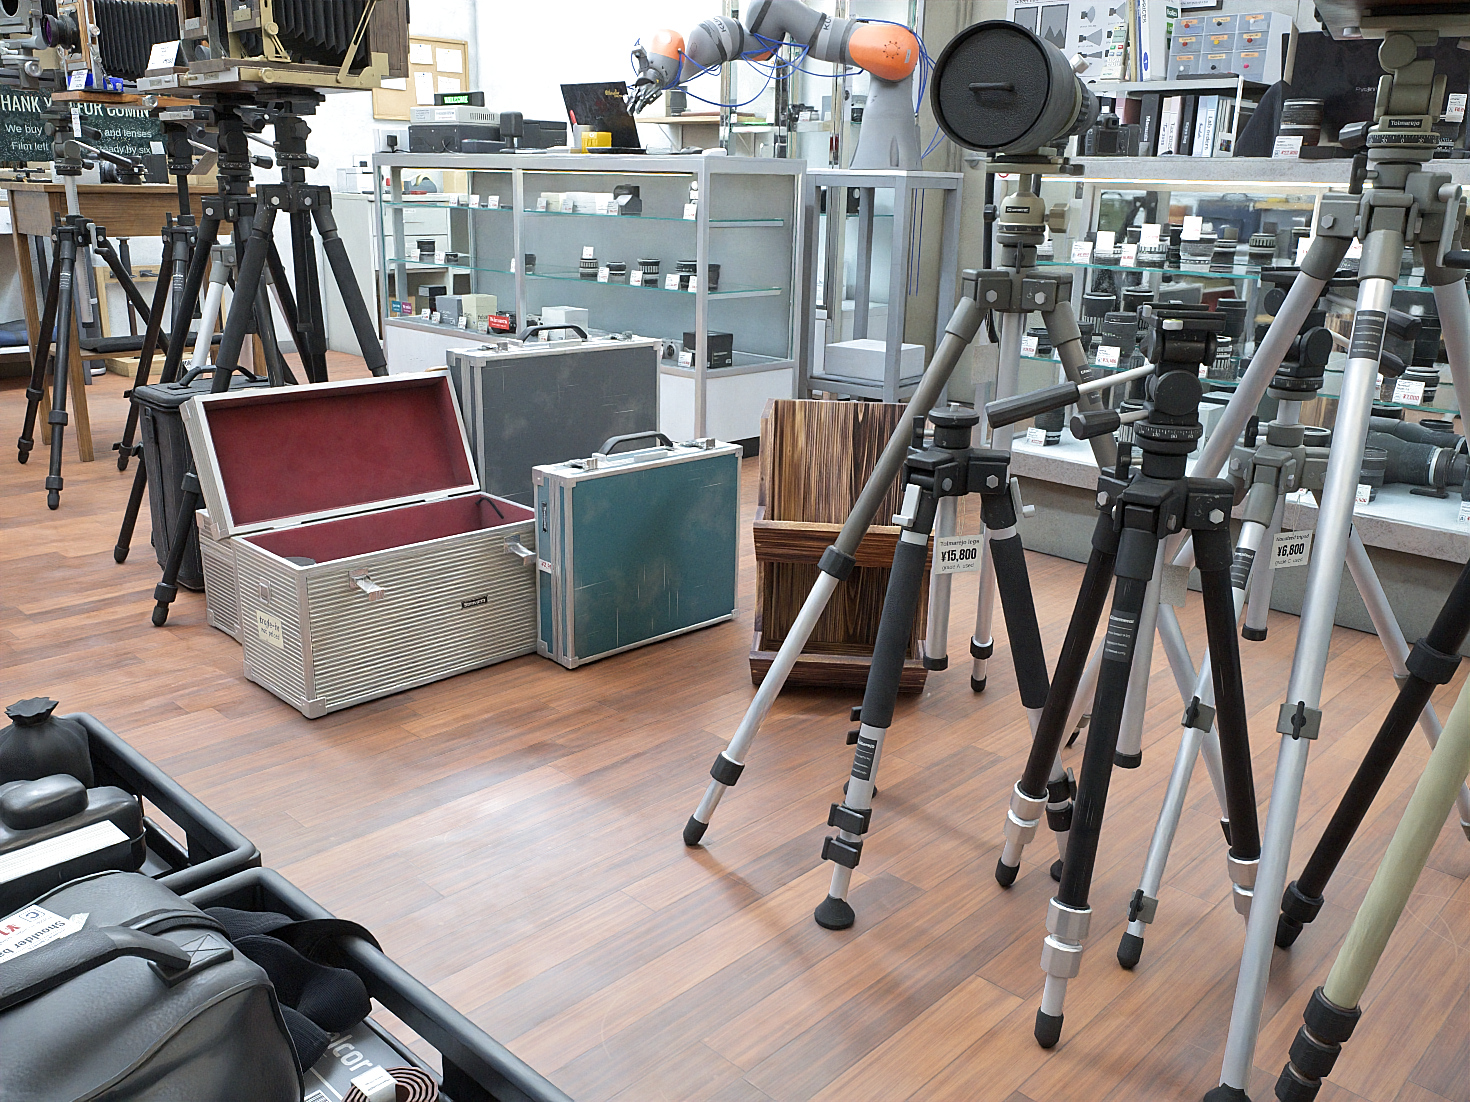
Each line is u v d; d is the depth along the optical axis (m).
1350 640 2.483
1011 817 1.531
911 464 1.443
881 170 3.896
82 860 0.989
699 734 1.996
